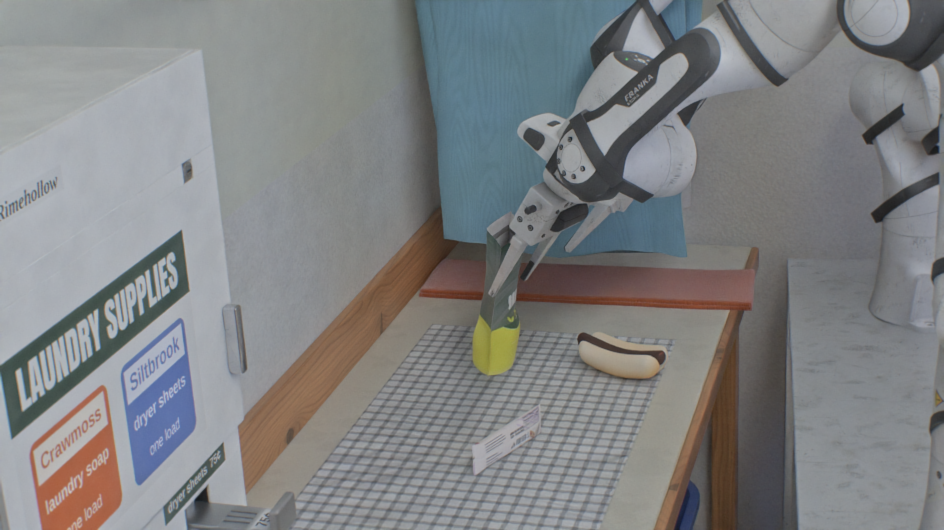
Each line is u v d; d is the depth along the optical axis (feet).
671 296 8.463
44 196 3.902
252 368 6.831
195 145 4.688
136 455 4.429
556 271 8.913
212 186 4.813
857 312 8.086
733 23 5.499
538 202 6.371
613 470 6.740
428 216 9.119
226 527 4.804
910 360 7.507
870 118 7.784
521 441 6.957
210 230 4.815
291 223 7.167
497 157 8.418
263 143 6.822
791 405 9.037
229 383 5.004
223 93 6.414
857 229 9.123
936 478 5.642
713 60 5.508
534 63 8.179
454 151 8.461
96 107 4.124
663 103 5.618
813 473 6.517
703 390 7.441
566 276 8.832
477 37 8.203
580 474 6.721
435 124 8.532
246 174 6.669
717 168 9.225
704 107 9.117
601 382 7.575
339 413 7.403
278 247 7.037
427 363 7.884
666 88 5.607
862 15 5.015
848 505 6.258
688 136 6.071
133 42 5.676
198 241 4.740
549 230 6.507
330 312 7.693
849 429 6.871
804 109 8.961
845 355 7.597
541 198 6.364
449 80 8.340
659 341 7.999
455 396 7.508
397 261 8.454
